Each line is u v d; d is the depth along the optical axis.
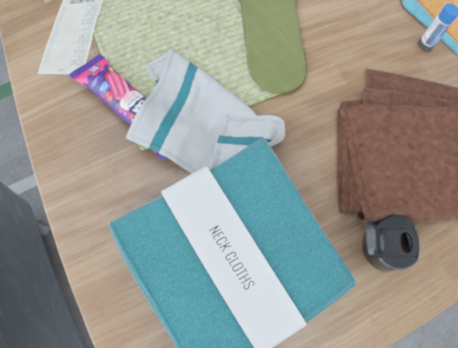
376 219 0.448
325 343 0.431
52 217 0.471
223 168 0.435
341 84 0.541
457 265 0.462
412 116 0.492
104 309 0.438
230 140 0.494
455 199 0.456
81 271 0.451
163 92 0.517
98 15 0.568
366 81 0.541
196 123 0.500
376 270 0.460
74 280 0.447
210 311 0.385
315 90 0.537
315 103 0.530
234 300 0.387
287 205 0.425
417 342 1.217
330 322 0.439
